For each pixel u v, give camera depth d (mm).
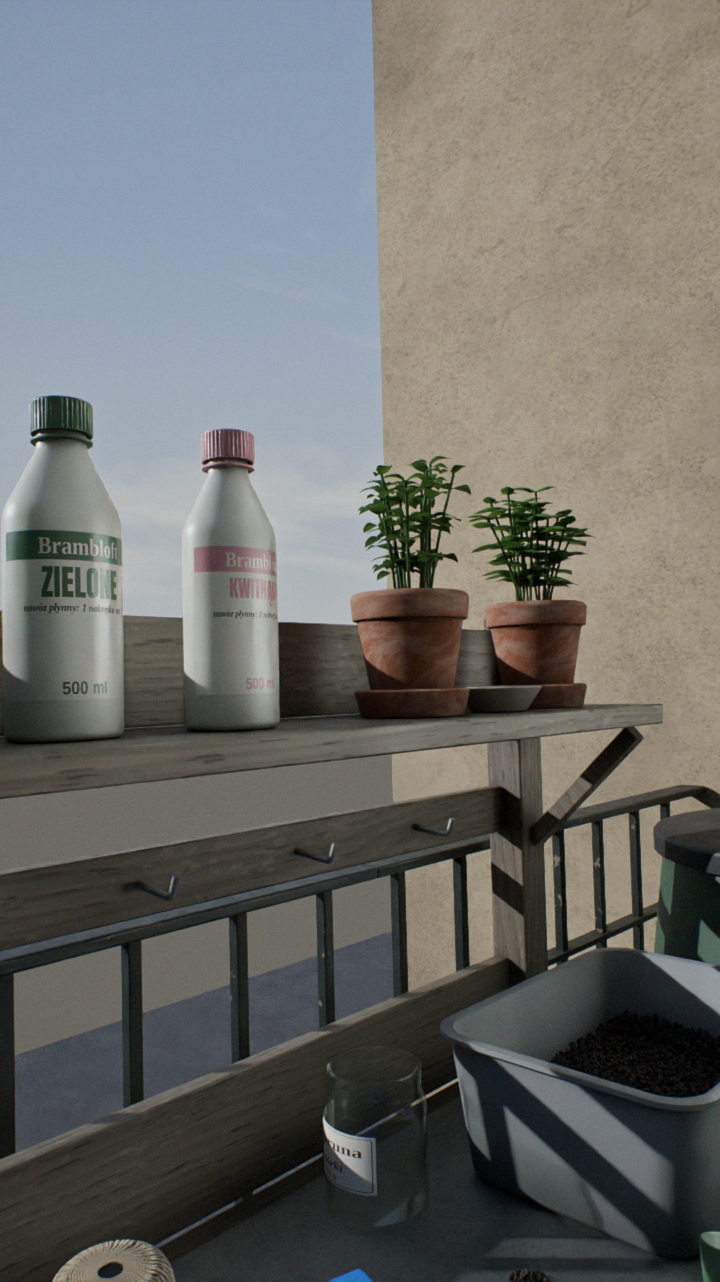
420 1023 896
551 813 993
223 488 617
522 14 1812
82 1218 627
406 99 2019
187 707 609
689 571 1566
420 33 1993
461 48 1916
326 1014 895
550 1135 689
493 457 1848
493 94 1858
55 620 524
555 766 1741
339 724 667
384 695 739
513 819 1009
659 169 1611
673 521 1586
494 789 1009
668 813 1466
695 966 909
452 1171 760
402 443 2015
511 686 873
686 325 1574
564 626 888
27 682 521
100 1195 637
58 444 546
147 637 689
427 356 1969
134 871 671
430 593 735
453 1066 931
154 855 685
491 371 1854
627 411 1648
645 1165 636
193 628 604
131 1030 736
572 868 1714
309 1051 787
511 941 1009
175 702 705
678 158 1588
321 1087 795
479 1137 737
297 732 573
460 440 1906
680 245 1583
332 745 588
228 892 734
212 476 623
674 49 1595
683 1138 623
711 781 1535
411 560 770
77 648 529
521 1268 633
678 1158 625
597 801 1680
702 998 901
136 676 680
